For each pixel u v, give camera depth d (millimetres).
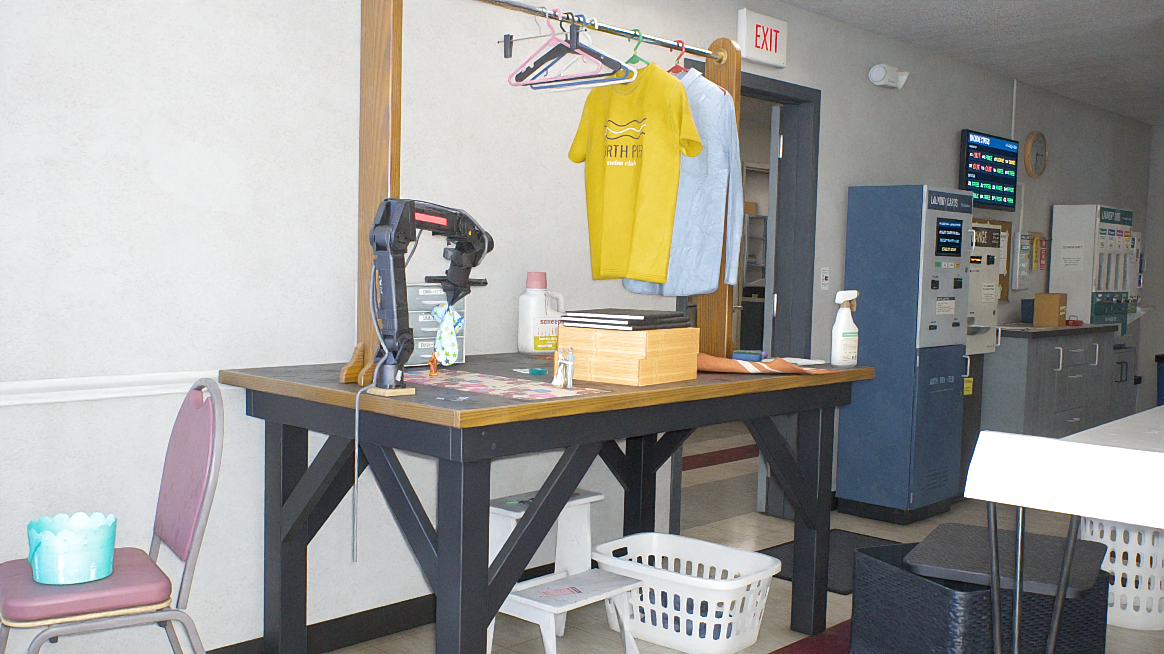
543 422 2738
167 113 3041
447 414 2493
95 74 2894
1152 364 9101
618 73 3714
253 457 3300
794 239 5454
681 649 3624
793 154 5432
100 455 2968
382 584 3677
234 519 3268
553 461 4229
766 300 5576
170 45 3035
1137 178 8879
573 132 4193
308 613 3475
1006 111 6994
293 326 3370
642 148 3556
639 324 3121
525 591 3389
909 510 5495
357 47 3472
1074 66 6545
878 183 5884
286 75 3298
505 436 2648
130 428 3022
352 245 3506
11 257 2773
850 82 5614
